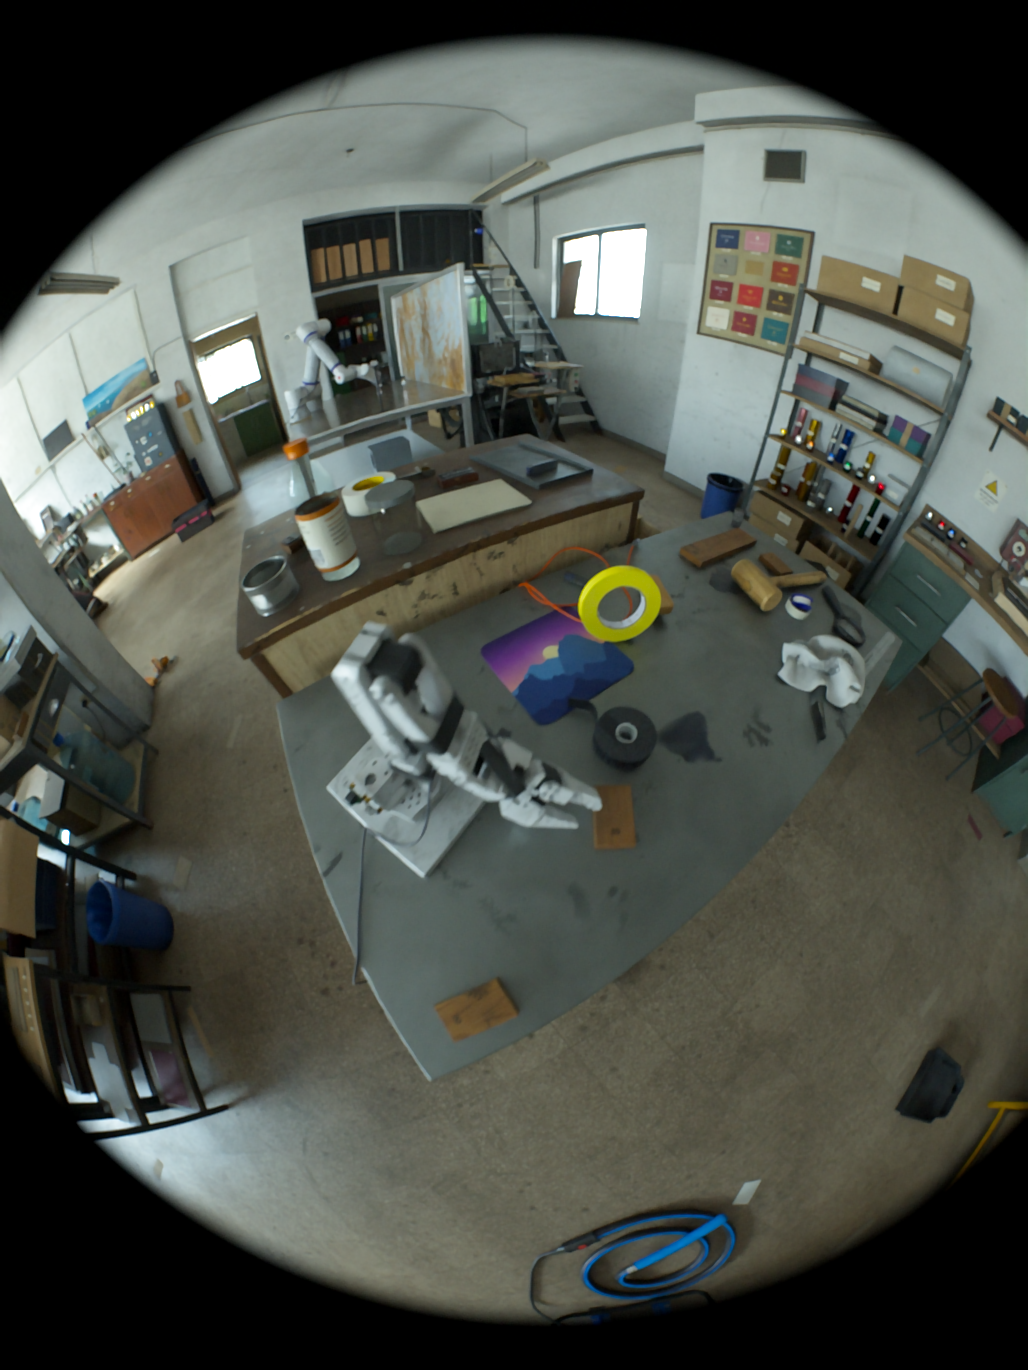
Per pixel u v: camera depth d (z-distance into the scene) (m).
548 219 2.246
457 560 0.645
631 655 0.605
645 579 0.543
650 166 1.126
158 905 0.860
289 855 1.164
